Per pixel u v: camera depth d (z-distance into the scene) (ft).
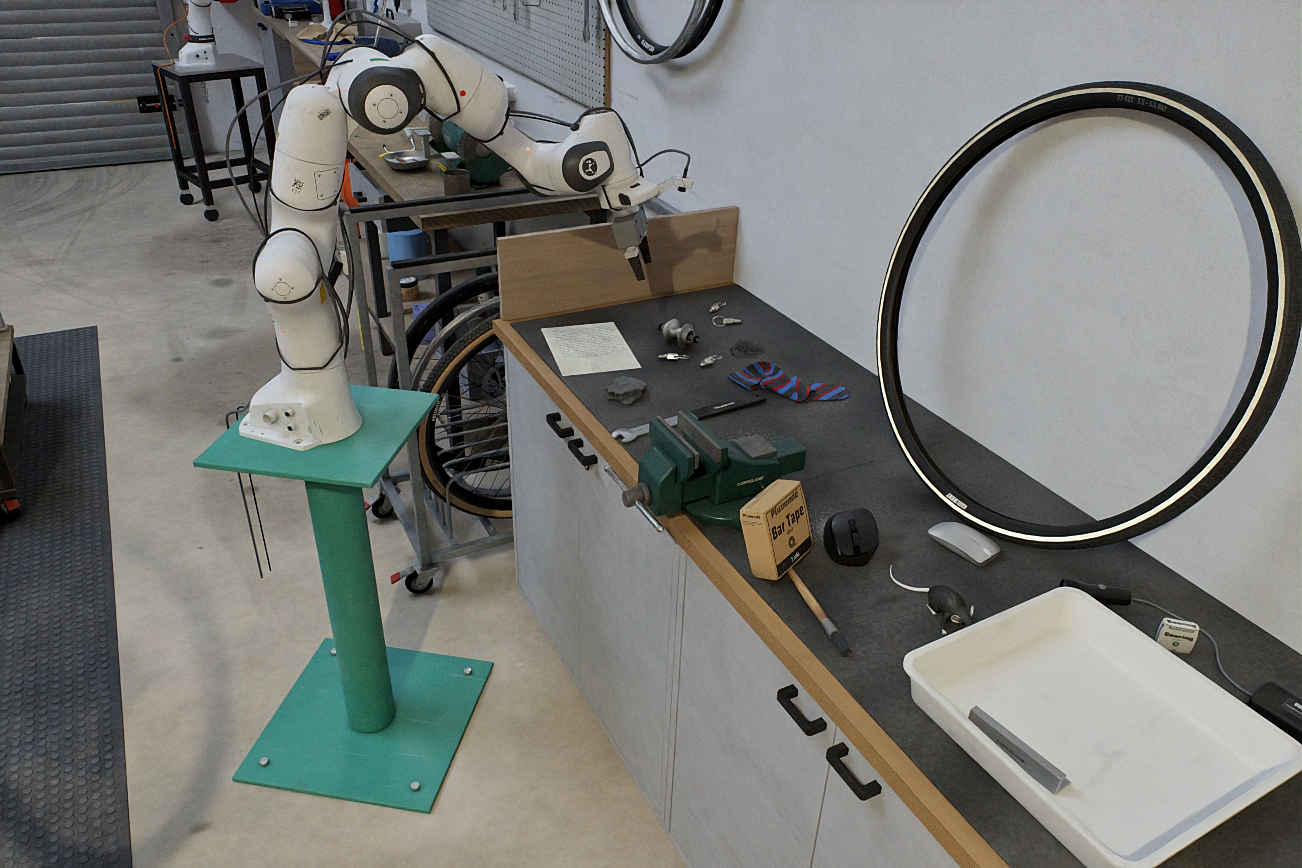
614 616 6.413
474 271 13.947
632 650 6.243
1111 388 4.948
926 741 3.835
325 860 6.357
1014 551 4.929
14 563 8.853
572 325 7.160
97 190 18.458
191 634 8.141
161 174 19.481
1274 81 3.936
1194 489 4.089
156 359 12.473
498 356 11.537
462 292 8.464
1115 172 4.666
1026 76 5.006
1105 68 4.596
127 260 15.406
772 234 7.386
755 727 4.876
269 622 8.295
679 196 8.559
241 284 14.701
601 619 6.665
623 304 7.528
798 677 4.233
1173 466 4.725
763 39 6.960
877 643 4.312
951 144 5.566
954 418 6.029
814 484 5.409
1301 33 3.810
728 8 7.269
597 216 9.710
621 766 7.086
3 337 10.652
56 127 19.227
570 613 7.281
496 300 8.433
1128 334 4.792
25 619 8.227
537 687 7.736
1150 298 4.642
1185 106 4.178
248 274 15.054
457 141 9.338
